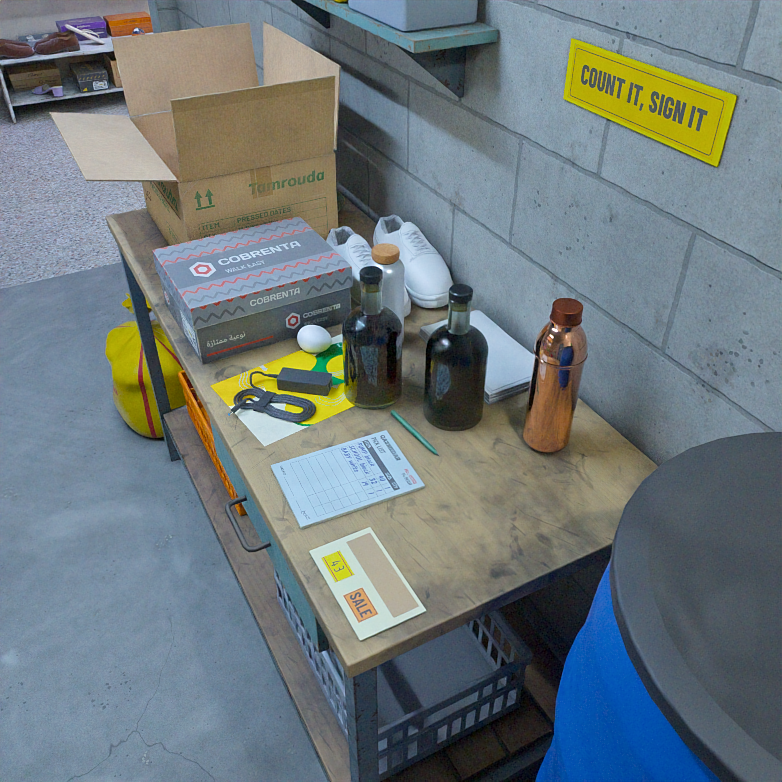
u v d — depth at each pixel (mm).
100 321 3196
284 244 1603
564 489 1222
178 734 1792
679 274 1108
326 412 1375
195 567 2178
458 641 1743
